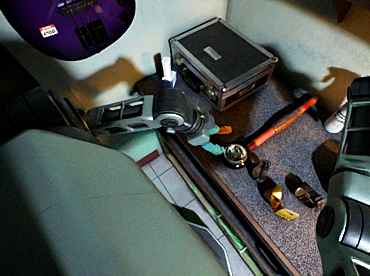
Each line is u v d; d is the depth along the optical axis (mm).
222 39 855
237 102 855
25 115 190
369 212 291
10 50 595
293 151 735
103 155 140
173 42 863
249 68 761
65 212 100
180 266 103
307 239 595
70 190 107
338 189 342
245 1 863
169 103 390
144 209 120
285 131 778
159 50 911
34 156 117
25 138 123
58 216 99
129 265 91
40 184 108
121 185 126
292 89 879
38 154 118
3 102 200
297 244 591
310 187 605
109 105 467
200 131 470
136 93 1015
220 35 869
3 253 92
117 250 94
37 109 194
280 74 918
